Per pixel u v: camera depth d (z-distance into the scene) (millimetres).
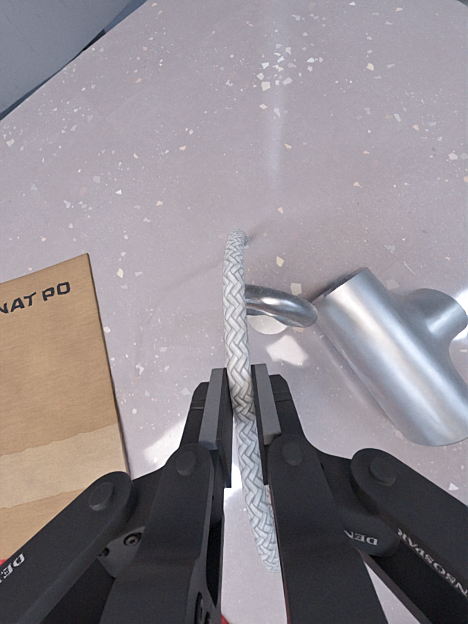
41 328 234
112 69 282
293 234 221
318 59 248
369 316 148
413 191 213
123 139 263
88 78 285
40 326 234
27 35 256
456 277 198
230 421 83
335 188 223
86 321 230
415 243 206
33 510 204
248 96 251
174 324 222
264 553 91
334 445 190
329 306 159
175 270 230
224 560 186
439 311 153
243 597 181
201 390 86
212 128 251
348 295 152
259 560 183
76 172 264
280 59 254
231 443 79
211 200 237
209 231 232
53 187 265
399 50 238
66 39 278
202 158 246
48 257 251
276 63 254
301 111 241
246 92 252
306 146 234
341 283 154
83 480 202
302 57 251
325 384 198
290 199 227
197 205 238
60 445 209
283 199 228
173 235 237
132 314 229
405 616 166
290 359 204
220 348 213
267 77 252
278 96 247
